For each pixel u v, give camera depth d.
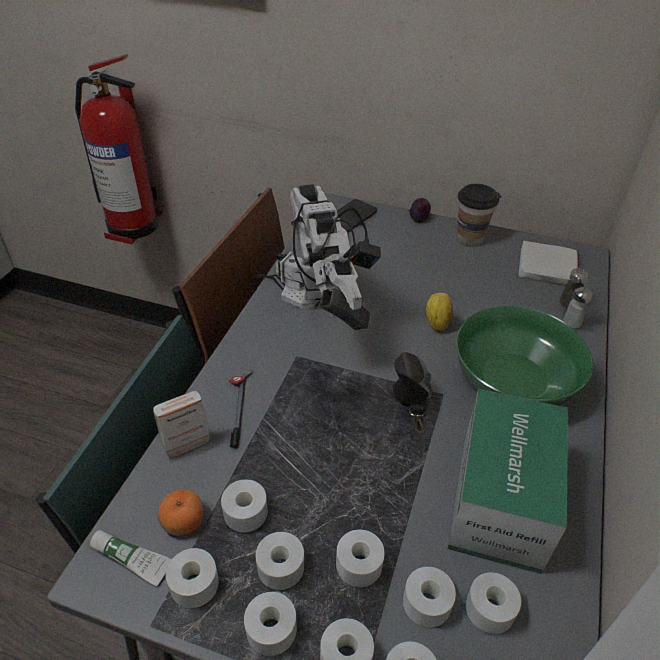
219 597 0.823
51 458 1.861
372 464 0.980
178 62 1.579
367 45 1.397
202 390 1.088
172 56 1.574
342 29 1.392
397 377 1.118
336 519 0.909
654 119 1.297
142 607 0.813
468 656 0.776
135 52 1.601
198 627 0.794
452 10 1.294
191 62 1.567
